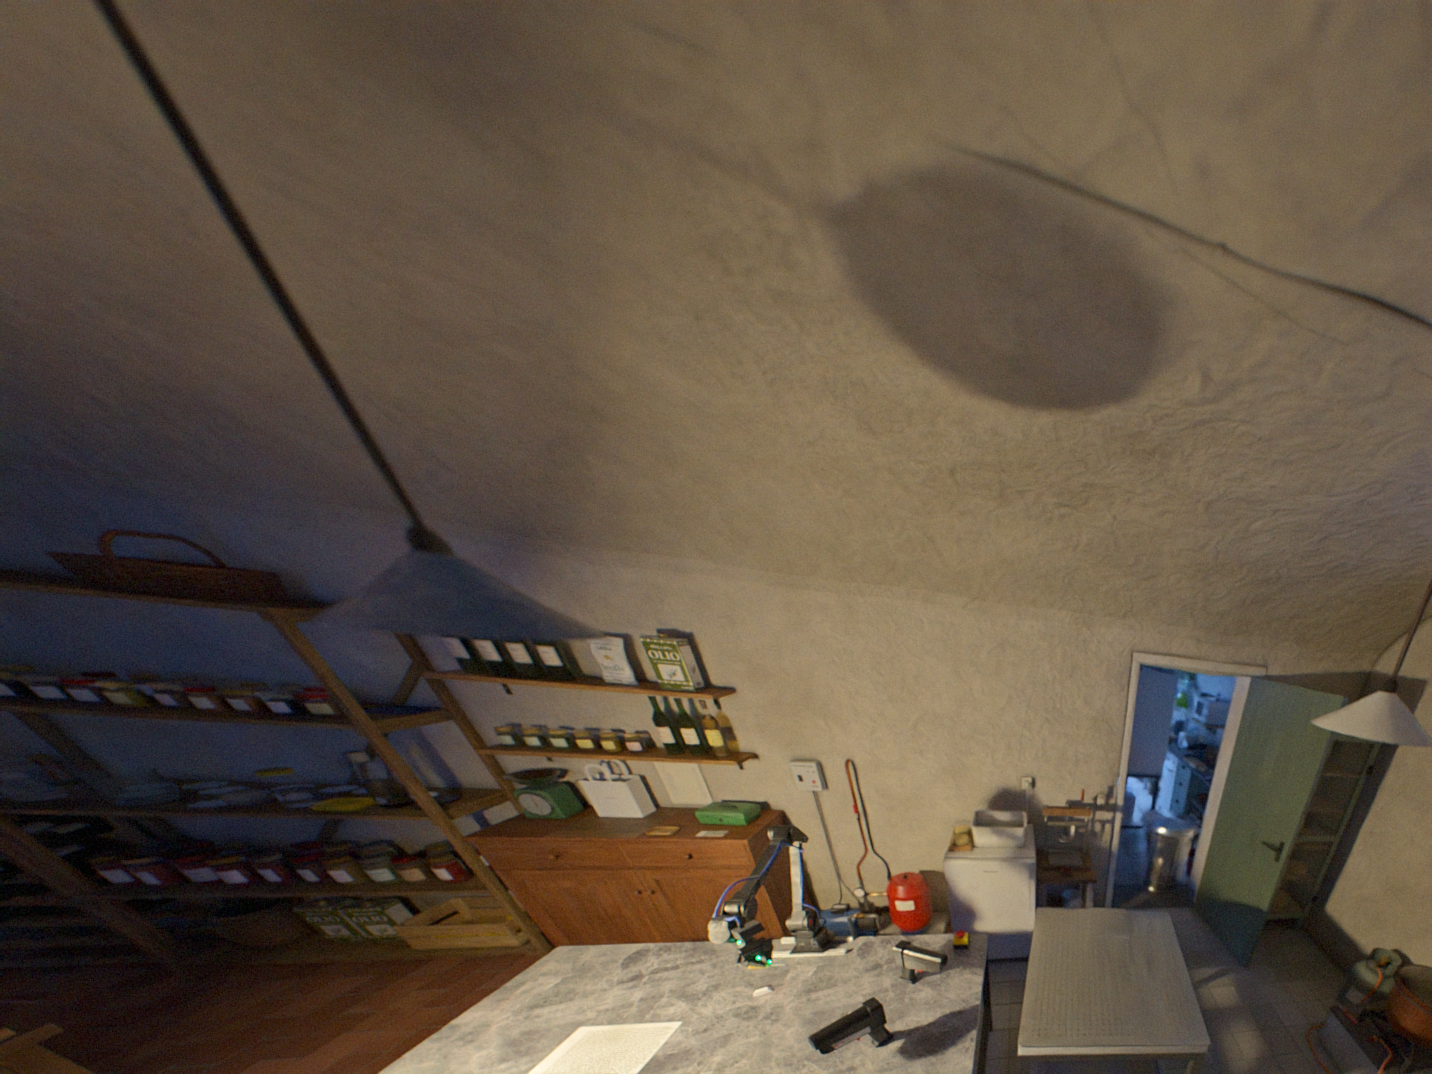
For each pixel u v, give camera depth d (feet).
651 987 5.394
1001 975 9.492
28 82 2.141
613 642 6.720
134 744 6.441
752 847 7.907
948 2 1.477
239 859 6.708
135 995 6.878
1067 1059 5.298
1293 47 1.457
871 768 8.815
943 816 9.681
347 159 2.321
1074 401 3.706
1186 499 5.167
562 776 7.779
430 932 7.683
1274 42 1.453
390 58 1.881
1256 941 10.279
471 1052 4.447
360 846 7.243
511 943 8.086
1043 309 2.774
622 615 6.807
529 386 4.121
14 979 6.883
